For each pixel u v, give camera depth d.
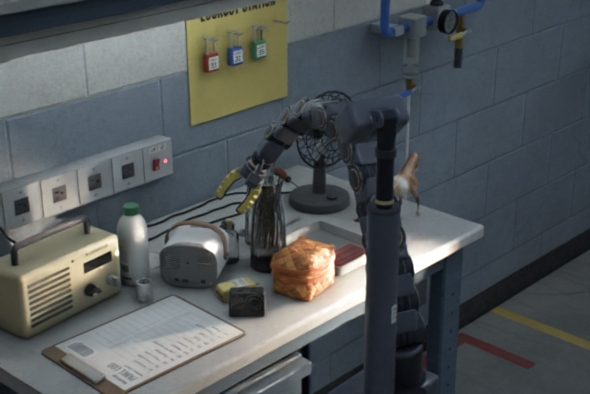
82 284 2.113
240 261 2.344
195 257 2.196
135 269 2.219
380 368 1.742
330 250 2.208
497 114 3.614
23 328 2.026
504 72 3.573
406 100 3.208
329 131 1.899
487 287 3.890
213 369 1.940
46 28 1.922
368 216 1.654
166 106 2.507
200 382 1.919
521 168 3.836
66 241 2.129
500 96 3.596
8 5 1.832
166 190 2.580
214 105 2.613
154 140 2.474
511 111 3.676
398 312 1.819
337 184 2.759
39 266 2.027
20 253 2.080
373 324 1.714
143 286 2.155
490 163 3.669
